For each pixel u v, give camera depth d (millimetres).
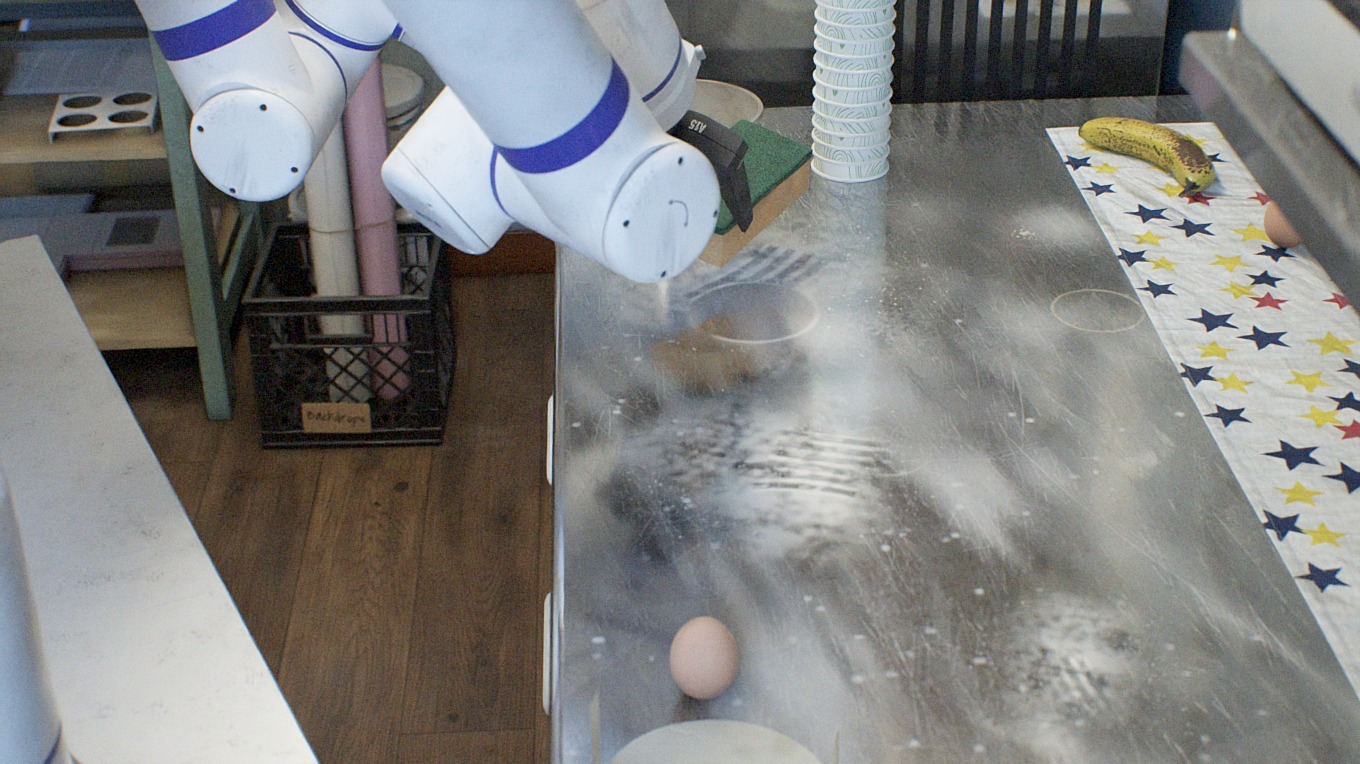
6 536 1042
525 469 3210
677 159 1308
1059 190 1960
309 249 3502
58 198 3694
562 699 1276
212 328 3271
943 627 1338
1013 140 2073
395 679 2738
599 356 1675
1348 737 1234
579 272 1815
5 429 1640
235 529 3069
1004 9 2218
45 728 1100
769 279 1798
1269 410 1581
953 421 1574
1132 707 1261
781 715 1259
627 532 1443
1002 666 1300
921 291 1773
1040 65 2253
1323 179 852
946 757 1222
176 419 3364
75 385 1703
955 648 1317
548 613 1789
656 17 1459
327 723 2657
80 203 3673
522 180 1304
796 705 1267
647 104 1509
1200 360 1652
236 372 3505
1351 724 1244
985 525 1444
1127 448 1535
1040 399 1603
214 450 3274
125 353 3572
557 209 1312
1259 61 978
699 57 1546
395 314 3150
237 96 1561
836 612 1354
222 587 1440
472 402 3401
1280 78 957
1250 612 1348
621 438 1558
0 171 4002
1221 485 1487
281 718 1309
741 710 1264
